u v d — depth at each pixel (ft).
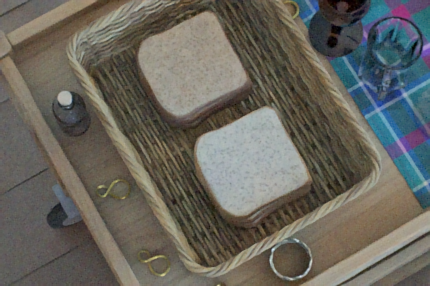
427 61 4.747
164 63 4.533
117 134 4.366
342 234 4.560
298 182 4.406
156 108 4.679
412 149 4.648
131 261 4.531
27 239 7.421
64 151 4.649
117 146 4.353
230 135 4.453
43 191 7.504
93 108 4.696
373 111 4.690
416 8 4.808
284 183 4.405
